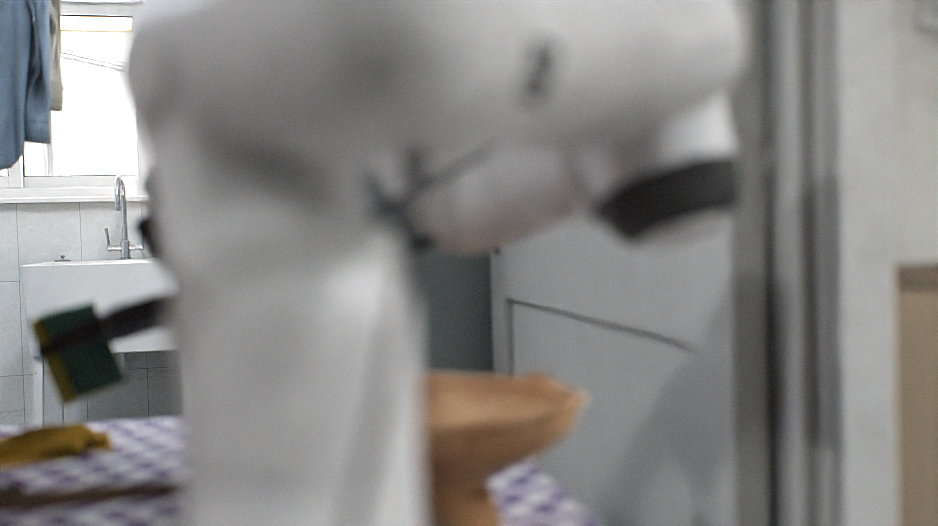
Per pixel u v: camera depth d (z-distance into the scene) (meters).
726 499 1.040
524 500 0.933
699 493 1.101
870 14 0.908
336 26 0.353
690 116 0.609
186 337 0.436
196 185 0.455
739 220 1.012
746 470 1.022
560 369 1.611
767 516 1.029
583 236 1.442
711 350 1.061
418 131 0.386
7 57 2.492
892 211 0.919
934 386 0.944
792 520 0.977
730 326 1.018
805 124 0.942
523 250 1.748
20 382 4.242
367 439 0.345
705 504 1.088
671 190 0.657
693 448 1.112
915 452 0.942
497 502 0.929
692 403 1.110
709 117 0.671
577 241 1.468
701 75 0.571
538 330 1.723
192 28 0.417
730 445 1.027
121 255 4.215
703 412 1.084
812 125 0.940
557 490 0.965
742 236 1.014
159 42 0.448
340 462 0.423
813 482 0.954
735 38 0.588
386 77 0.361
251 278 0.424
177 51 0.432
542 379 0.923
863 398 0.918
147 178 0.848
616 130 0.566
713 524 1.071
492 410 0.939
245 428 0.419
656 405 1.241
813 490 0.955
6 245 4.215
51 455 1.165
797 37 0.939
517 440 0.753
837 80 0.905
